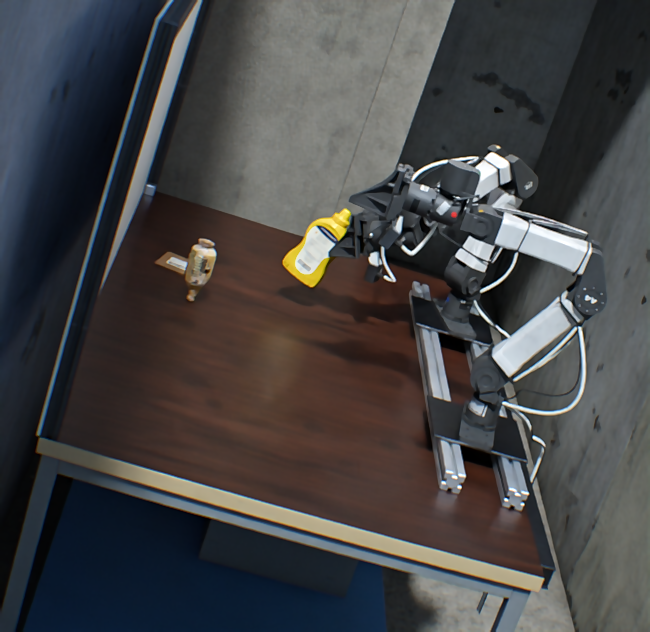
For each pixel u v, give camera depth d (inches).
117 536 134.73
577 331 112.87
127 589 126.95
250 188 158.97
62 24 83.65
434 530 101.62
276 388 115.25
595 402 188.65
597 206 219.78
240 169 158.29
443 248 278.50
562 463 194.51
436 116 271.17
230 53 154.64
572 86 264.73
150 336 116.05
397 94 157.10
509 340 114.67
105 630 119.84
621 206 206.44
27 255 101.49
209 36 153.97
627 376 178.88
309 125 157.43
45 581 123.34
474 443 113.14
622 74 230.22
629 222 199.81
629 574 155.38
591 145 235.90
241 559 136.69
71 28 87.85
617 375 183.05
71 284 143.92
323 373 121.50
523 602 101.26
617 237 203.41
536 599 171.09
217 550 136.20
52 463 95.19
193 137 156.94
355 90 156.68
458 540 101.42
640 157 204.64
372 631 134.88
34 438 154.44
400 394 123.01
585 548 173.12
